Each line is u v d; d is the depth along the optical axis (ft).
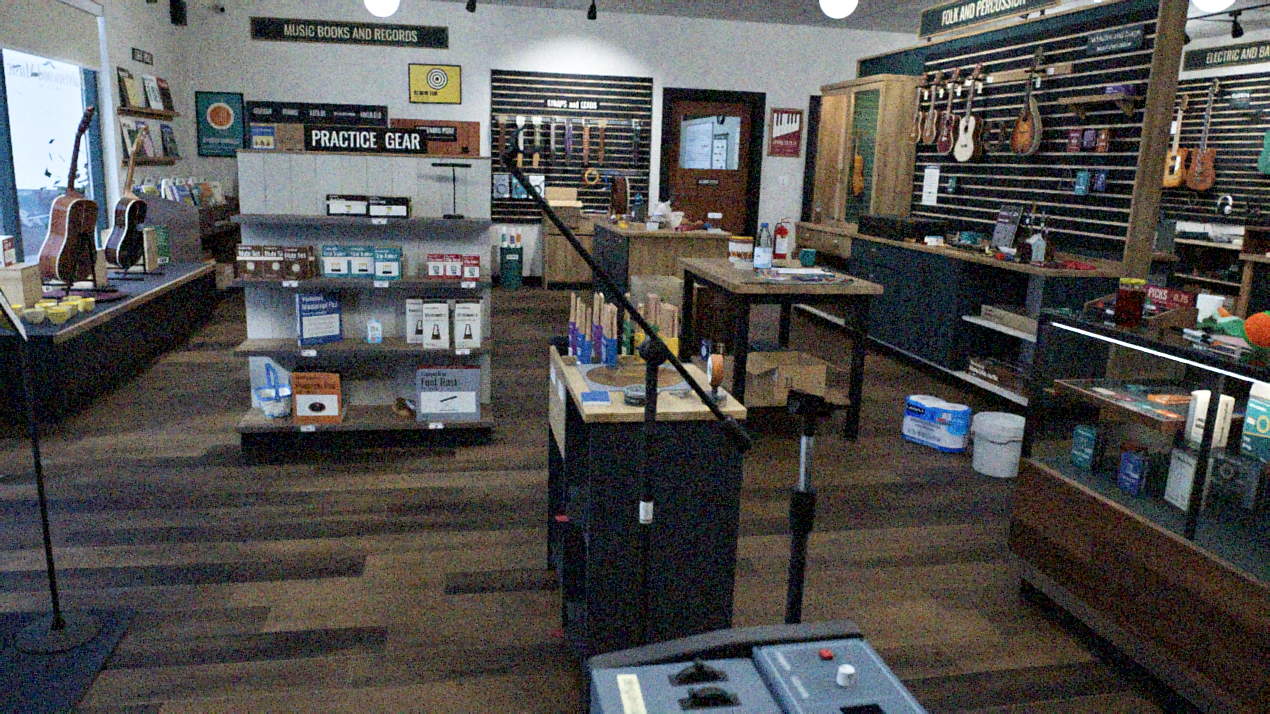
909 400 14.661
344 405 13.417
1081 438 8.855
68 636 7.819
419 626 8.397
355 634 8.210
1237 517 7.653
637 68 30.822
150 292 18.106
